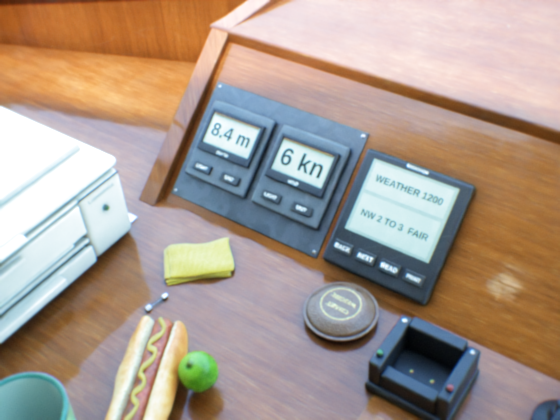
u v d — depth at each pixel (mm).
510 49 963
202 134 1013
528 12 1015
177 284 919
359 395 784
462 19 1026
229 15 1063
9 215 836
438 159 882
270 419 769
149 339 802
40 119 1211
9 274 827
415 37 1007
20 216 834
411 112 907
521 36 979
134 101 1234
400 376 758
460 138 875
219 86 1032
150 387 761
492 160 854
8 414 711
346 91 950
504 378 789
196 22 1258
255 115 989
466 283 841
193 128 1042
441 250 846
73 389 812
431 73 923
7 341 867
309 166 936
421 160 891
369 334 843
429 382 777
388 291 879
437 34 1009
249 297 896
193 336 856
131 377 766
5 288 829
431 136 891
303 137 952
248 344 843
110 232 950
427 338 778
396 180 884
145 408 744
